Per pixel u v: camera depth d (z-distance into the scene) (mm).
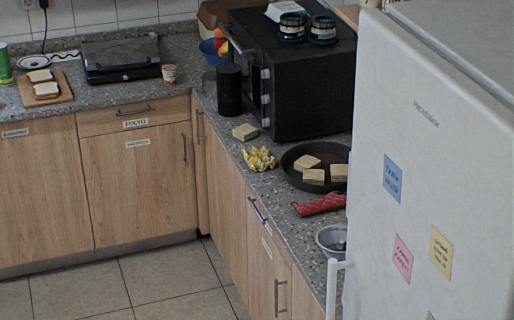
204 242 3993
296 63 2851
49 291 3691
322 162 2907
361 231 1801
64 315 3551
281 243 2704
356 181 1775
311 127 3011
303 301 2582
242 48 2994
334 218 2612
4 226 3544
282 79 2865
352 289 1923
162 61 3686
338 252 2354
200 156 3621
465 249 1365
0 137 3328
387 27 1518
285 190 2757
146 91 3423
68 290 3695
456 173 1348
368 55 1596
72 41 3808
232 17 3207
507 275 1253
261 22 3144
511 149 1181
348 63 2921
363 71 1633
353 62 2926
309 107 2963
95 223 3689
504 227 1237
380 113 1592
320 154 2955
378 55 1552
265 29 3082
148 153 3594
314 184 2764
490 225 1275
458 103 1300
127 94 3401
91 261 3875
